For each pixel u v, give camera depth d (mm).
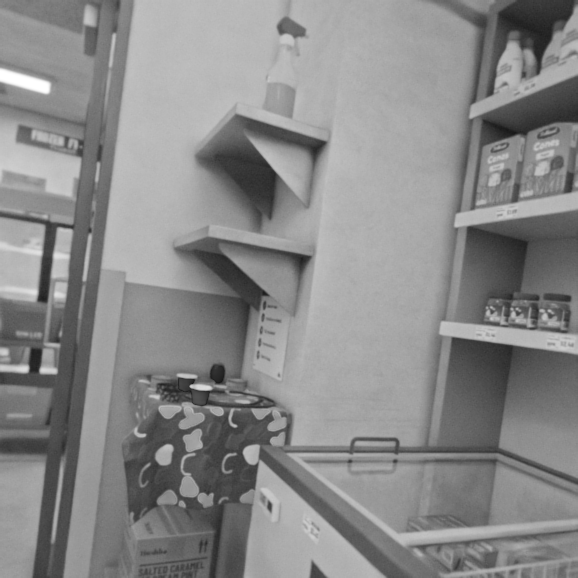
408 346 1529
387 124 1436
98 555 1669
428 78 1483
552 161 1219
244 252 1380
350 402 1457
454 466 1339
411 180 1486
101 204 1581
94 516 1650
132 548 1400
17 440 3745
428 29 1469
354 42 1371
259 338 1694
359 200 1417
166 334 1706
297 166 1427
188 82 1671
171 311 1707
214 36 1695
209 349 1774
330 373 1421
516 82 1374
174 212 1685
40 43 3854
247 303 1820
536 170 1259
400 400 1533
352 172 1400
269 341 1609
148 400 1329
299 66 1640
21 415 3398
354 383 1458
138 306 1660
